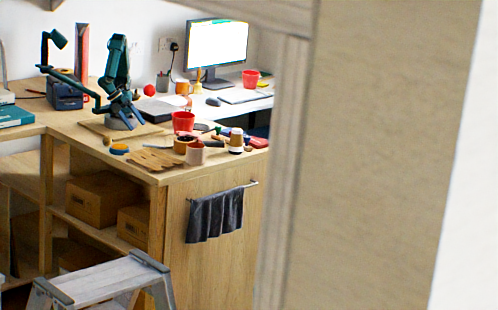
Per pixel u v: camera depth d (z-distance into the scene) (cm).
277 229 118.5
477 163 103.2
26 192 438.8
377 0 102.5
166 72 549.4
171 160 377.9
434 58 98.7
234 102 521.9
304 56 109.7
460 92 97.3
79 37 445.8
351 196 110.6
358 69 106.2
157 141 403.6
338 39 107.4
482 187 106.0
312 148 113.5
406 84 101.9
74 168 462.7
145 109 429.9
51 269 440.5
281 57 113.0
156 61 541.0
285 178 115.7
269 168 118.1
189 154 377.1
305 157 114.6
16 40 467.6
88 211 408.5
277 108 115.3
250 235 414.8
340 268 114.1
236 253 411.4
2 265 429.4
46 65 377.2
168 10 535.6
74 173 463.6
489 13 94.9
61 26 484.9
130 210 397.6
